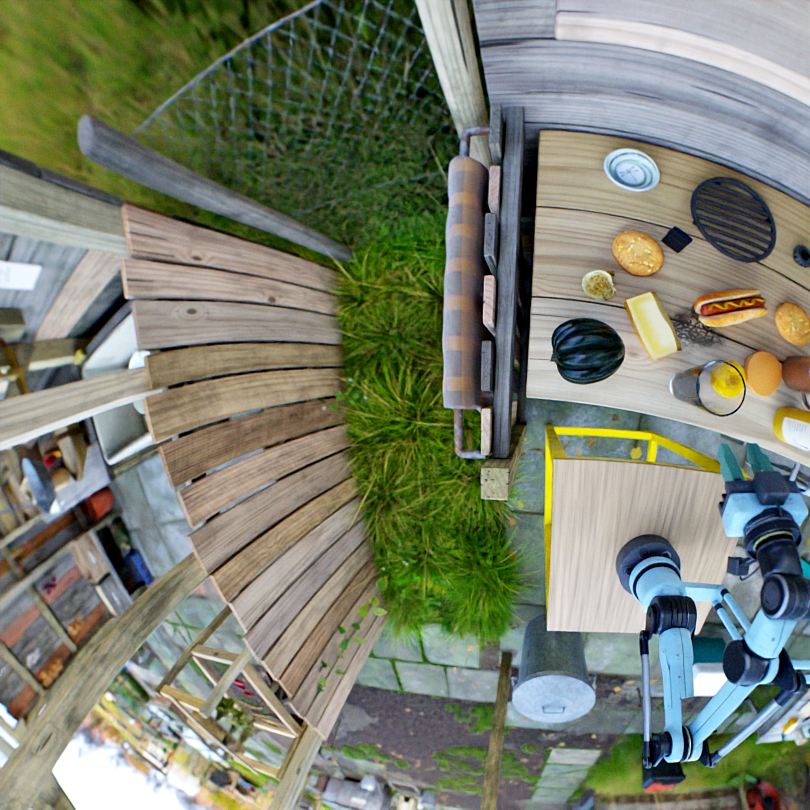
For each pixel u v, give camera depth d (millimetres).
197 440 497
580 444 1260
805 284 195
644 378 431
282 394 745
